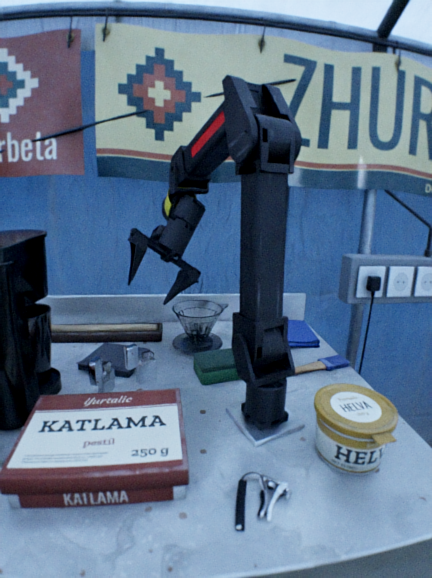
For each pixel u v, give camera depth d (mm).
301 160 1009
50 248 1059
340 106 963
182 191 702
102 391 529
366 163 1009
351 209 1167
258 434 451
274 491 357
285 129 414
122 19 898
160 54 874
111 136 917
